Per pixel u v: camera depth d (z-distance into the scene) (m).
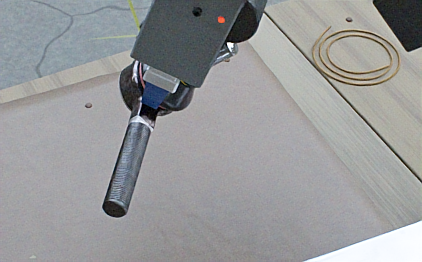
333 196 0.807
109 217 0.780
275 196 0.804
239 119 0.869
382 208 0.802
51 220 0.775
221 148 0.842
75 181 0.806
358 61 0.938
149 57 0.631
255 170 0.825
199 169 0.823
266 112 0.877
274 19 0.980
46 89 0.888
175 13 0.600
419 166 0.839
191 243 0.763
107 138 0.845
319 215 0.791
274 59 0.934
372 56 0.944
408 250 0.747
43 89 0.888
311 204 0.800
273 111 0.879
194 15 0.594
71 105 0.872
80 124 0.855
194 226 0.777
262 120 0.870
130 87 0.710
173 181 0.811
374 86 0.912
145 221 0.778
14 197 0.791
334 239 0.774
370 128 0.871
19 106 0.868
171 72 0.636
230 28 0.600
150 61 0.633
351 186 0.817
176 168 0.822
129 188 0.650
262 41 0.953
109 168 0.818
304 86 0.908
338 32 0.967
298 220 0.787
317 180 0.819
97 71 0.909
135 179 0.659
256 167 0.827
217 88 0.898
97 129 0.852
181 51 0.621
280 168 0.827
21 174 0.808
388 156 0.846
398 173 0.832
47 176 0.808
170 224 0.777
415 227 0.765
